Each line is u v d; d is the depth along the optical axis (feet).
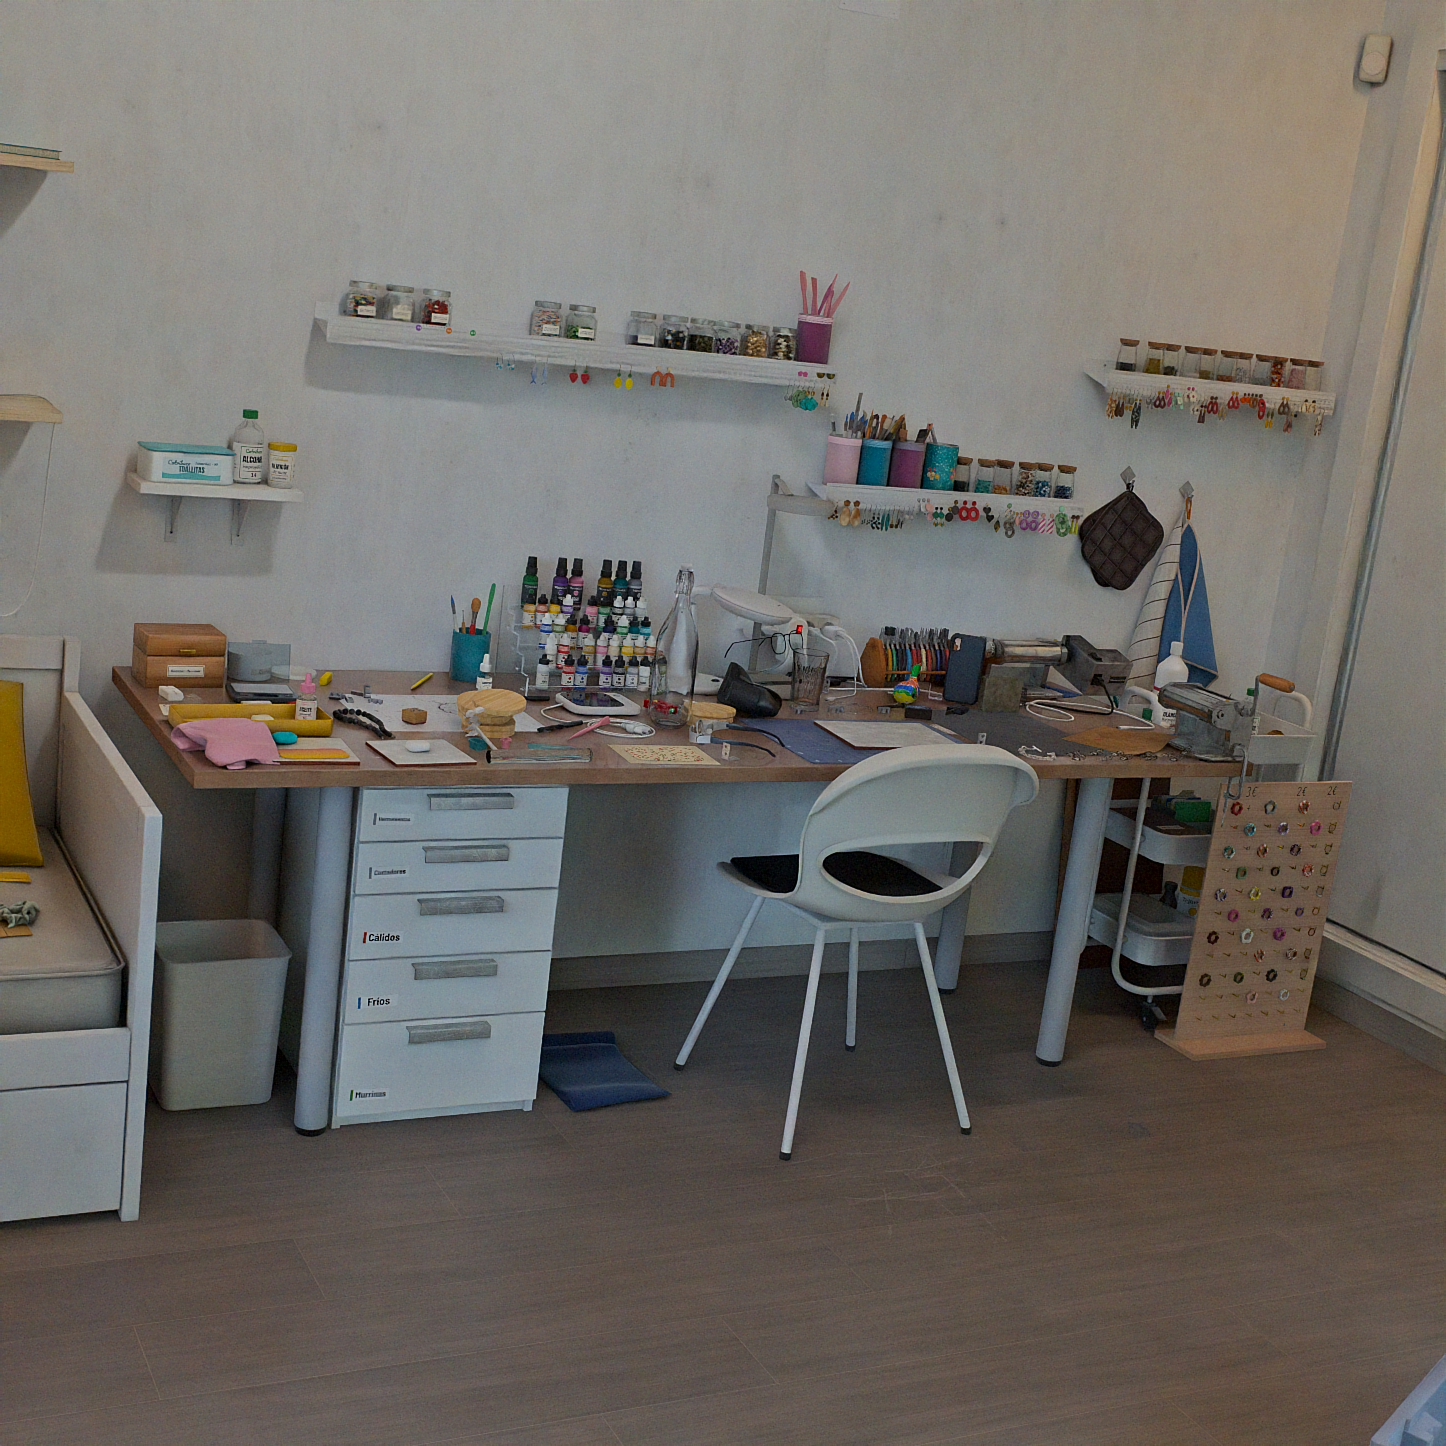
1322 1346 10.984
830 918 12.740
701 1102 13.165
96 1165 10.587
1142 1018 15.546
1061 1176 12.720
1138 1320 11.019
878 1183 12.301
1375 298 16.021
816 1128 12.984
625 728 12.711
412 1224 11.087
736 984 15.404
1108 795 15.790
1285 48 15.661
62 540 12.453
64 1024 10.422
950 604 15.577
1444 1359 8.853
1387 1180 13.274
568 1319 10.306
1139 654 16.239
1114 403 15.382
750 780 12.217
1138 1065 14.763
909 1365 10.270
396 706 12.597
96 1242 10.487
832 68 13.977
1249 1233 12.246
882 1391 9.998
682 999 14.953
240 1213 10.973
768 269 14.149
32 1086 10.321
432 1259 10.737
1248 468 16.570
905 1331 10.599
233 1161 11.559
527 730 12.397
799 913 12.860
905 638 15.153
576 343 13.295
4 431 12.138
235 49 12.175
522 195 13.211
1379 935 16.264
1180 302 15.829
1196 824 16.157
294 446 12.607
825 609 15.077
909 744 13.150
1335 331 16.464
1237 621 16.940
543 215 13.310
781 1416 9.671
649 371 13.583
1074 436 15.699
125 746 12.958
